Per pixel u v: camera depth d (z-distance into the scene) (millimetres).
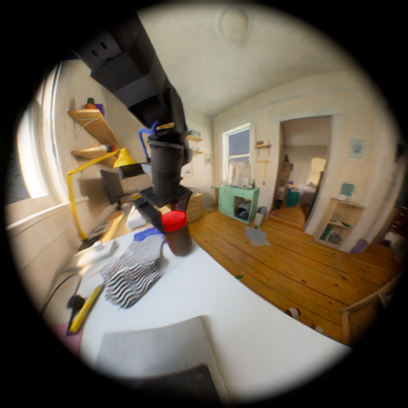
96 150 290
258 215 1367
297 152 2936
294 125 1511
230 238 1224
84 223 259
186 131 128
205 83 769
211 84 791
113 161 594
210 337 62
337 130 377
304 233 1036
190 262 222
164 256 236
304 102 517
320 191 811
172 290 142
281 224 1392
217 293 140
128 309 79
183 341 50
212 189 2538
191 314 98
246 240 1149
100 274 122
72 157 189
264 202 1584
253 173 1582
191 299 127
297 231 1123
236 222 1634
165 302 114
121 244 255
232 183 2063
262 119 1074
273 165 1241
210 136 1961
